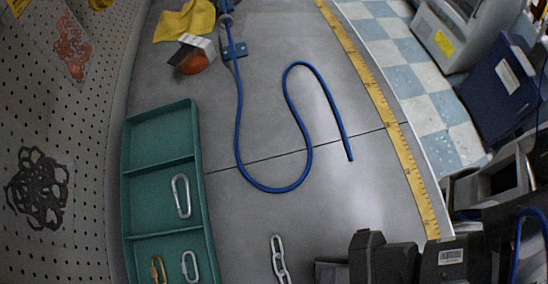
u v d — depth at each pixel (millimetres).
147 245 337
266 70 479
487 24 937
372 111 424
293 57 491
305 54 493
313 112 430
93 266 243
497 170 421
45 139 210
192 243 338
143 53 544
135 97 479
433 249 153
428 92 1431
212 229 351
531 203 85
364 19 1778
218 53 513
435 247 154
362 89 446
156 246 336
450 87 1445
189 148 408
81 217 257
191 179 384
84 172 292
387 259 180
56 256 173
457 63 1337
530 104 708
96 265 251
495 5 763
